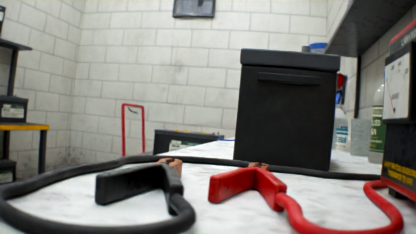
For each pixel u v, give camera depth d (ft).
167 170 0.943
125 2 11.855
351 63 6.010
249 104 1.864
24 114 8.097
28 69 9.643
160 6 11.519
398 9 2.911
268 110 1.838
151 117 11.509
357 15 3.359
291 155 1.804
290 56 1.804
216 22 11.032
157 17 11.540
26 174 9.941
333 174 1.530
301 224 0.652
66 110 11.924
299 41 10.383
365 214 0.874
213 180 0.914
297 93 1.802
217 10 11.031
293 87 1.808
